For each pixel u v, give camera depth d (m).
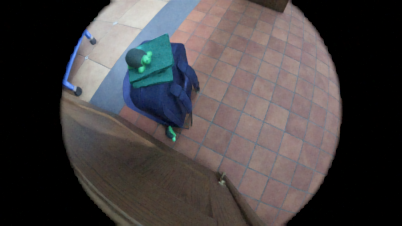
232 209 0.274
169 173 0.344
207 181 0.445
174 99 0.487
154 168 0.319
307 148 0.714
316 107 0.785
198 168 0.563
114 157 0.223
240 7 1.067
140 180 0.200
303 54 0.909
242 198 0.361
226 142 0.742
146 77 0.365
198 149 0.737
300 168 0.683
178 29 0.998
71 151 0.144
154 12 1.077
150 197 0.169
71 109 0.333
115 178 0.163
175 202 0.191
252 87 0.837
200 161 0.717
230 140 0.746
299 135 0.738
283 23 1.008
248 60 0.895
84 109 0.441
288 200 0.635
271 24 1.003
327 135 0.728
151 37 0.984
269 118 0.774
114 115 0.676
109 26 1.060
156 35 0.988
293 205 0.623
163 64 0.337
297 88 0.827
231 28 0.988
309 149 0.711
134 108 0.435
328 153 0.696
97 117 0.460
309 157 0.698
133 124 0.786
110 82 0.878
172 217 0.149
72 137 0.181
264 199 0.647
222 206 0.267
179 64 0.438
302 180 0.662
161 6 1.100
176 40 0.964
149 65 0.349
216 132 0.760
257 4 1.084
